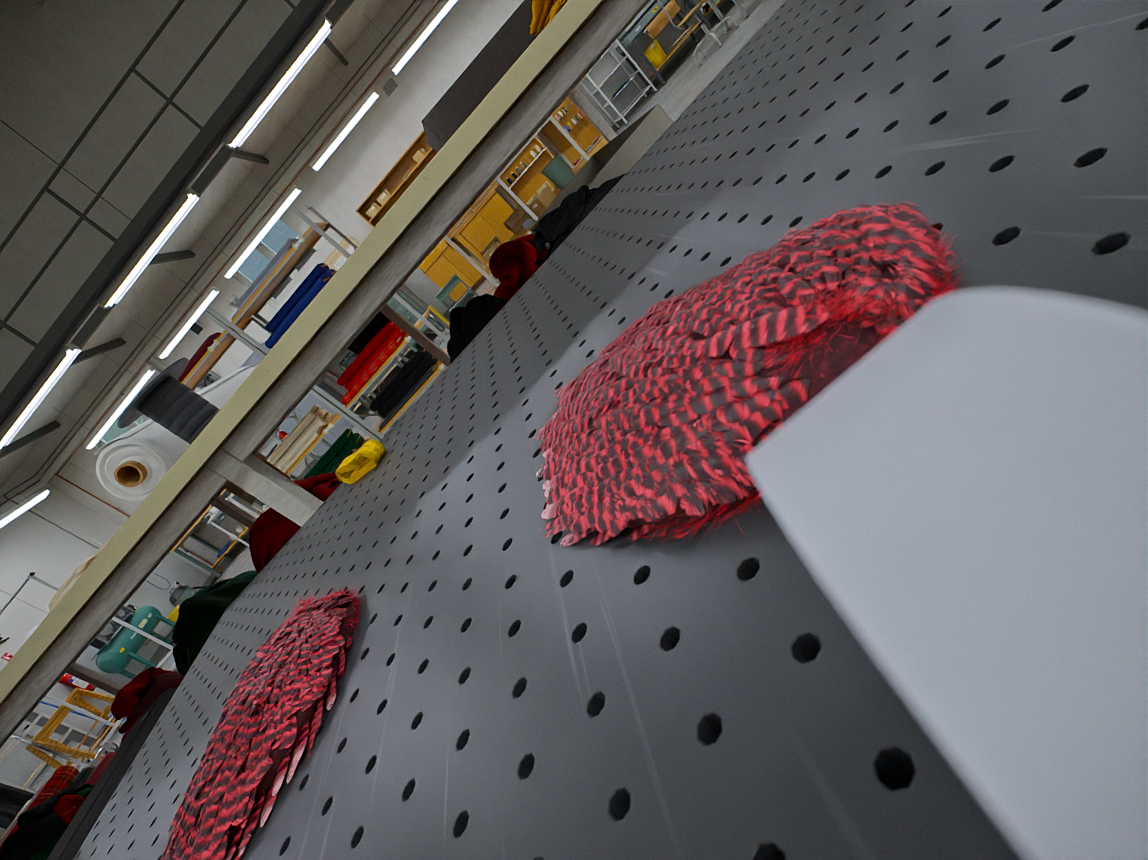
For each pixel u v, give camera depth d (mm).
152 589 9115
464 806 153
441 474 391
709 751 111
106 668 7367
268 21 7582
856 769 90
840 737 95
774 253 178
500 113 771
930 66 236
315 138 8070
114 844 399
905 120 222
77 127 7632
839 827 87
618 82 8517
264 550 2347
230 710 302
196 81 7676
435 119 1211
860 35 334
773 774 99
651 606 150
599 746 132
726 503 145
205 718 441
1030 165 151
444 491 359
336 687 276
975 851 74
